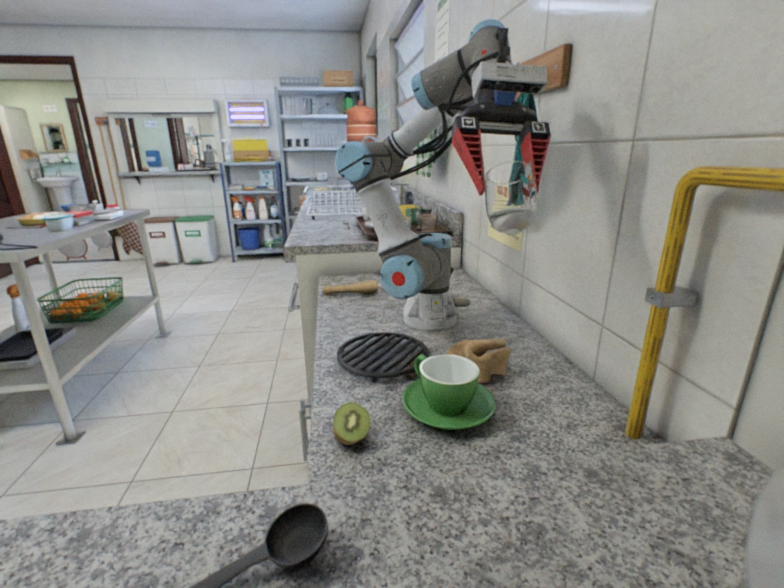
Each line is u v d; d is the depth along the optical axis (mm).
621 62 622
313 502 383
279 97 4532
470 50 639
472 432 596
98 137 4420
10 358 1851
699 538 342
